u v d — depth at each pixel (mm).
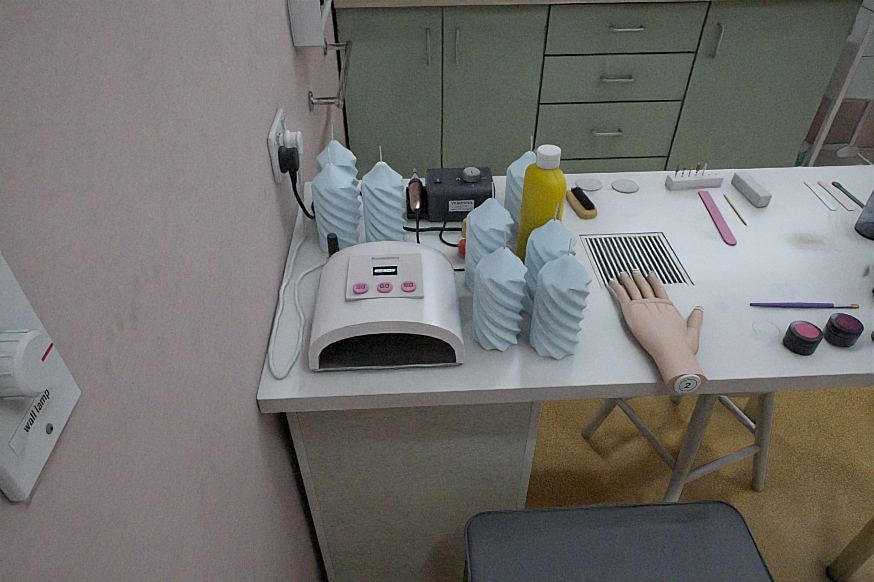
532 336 839
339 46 1591
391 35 1858
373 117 2025
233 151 725
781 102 2068
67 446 358
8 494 299
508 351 847
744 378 808
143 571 450
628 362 831
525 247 932
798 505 1494
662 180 1212
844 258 1011
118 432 420
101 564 391
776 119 2108
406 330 774
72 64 379
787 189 1183
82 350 378
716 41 1923
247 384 748
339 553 1157
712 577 904
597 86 1997
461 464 989
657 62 1956
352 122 2032
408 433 928
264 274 856
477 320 832
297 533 1020
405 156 2124
